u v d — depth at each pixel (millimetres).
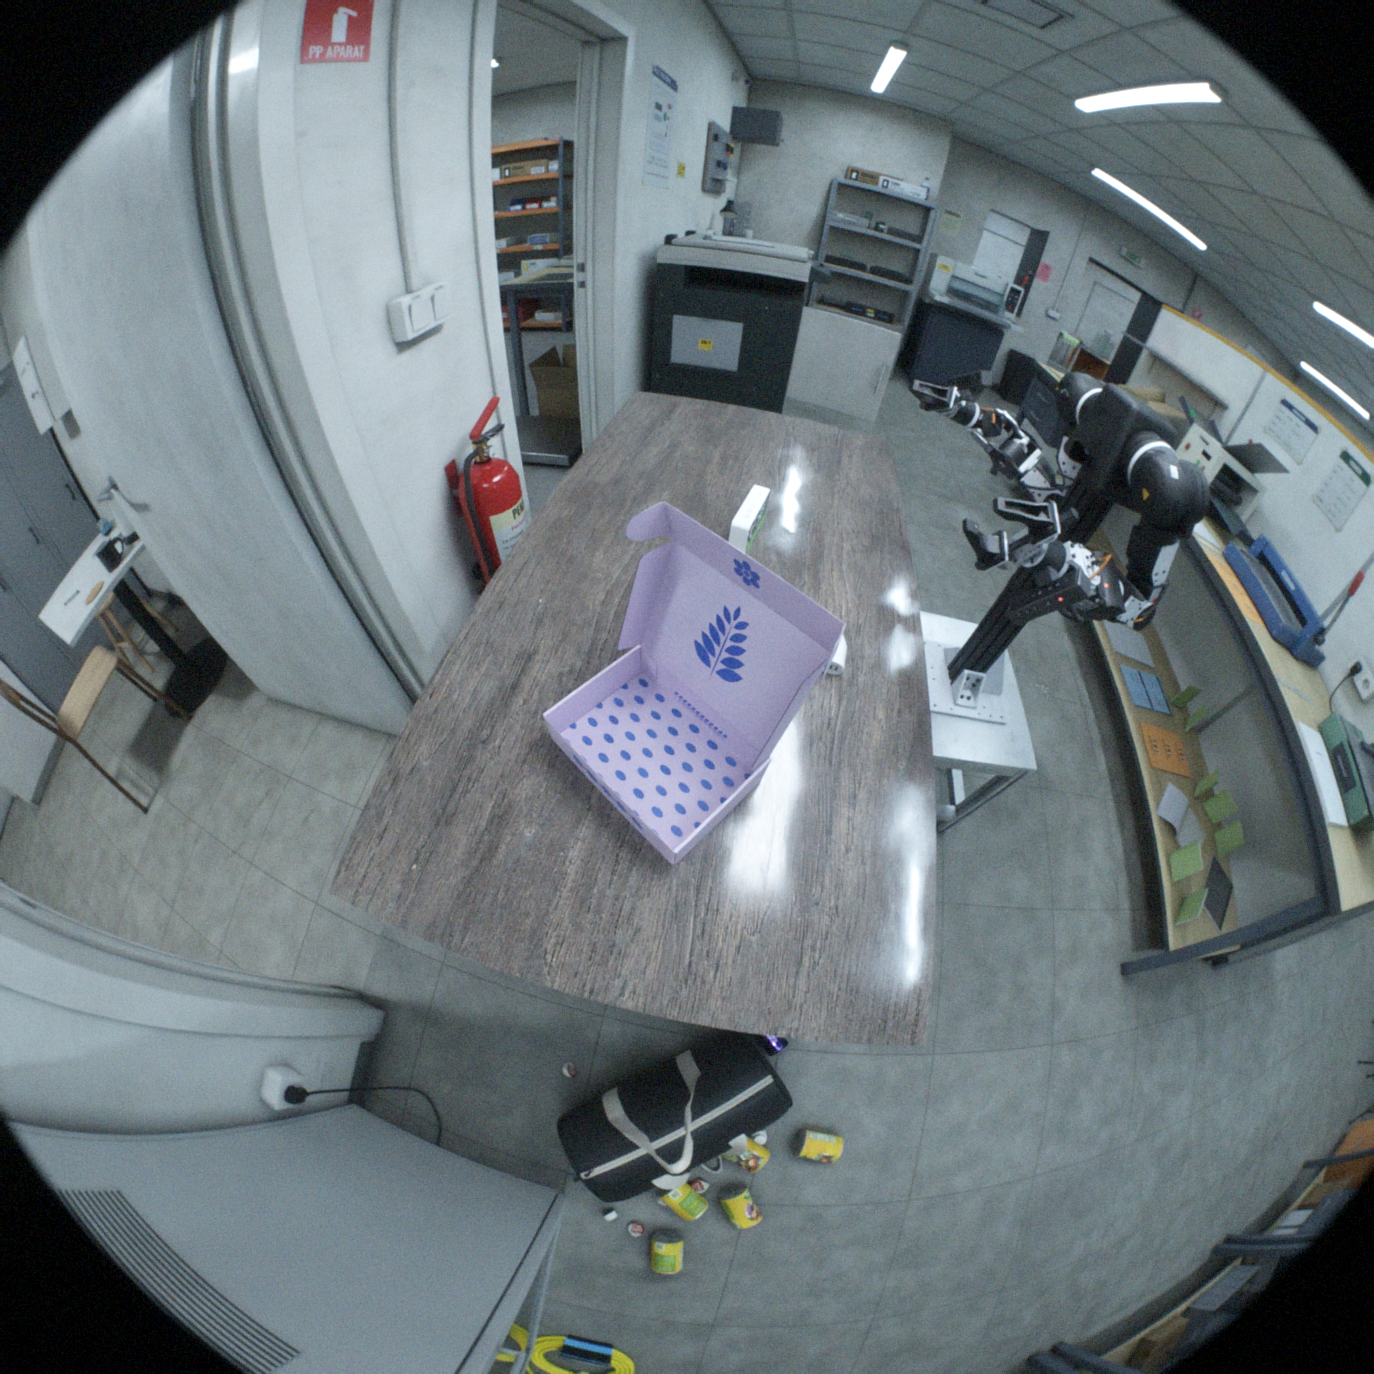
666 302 1703
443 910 519
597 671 747
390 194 422
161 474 542
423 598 963
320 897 1061
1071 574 474
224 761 1223
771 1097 763
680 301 1693
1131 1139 716
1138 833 1397
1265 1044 754
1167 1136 674
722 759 680
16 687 650
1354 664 627
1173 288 2387
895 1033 480
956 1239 632
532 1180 738
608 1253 633
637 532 553
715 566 559
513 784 628
